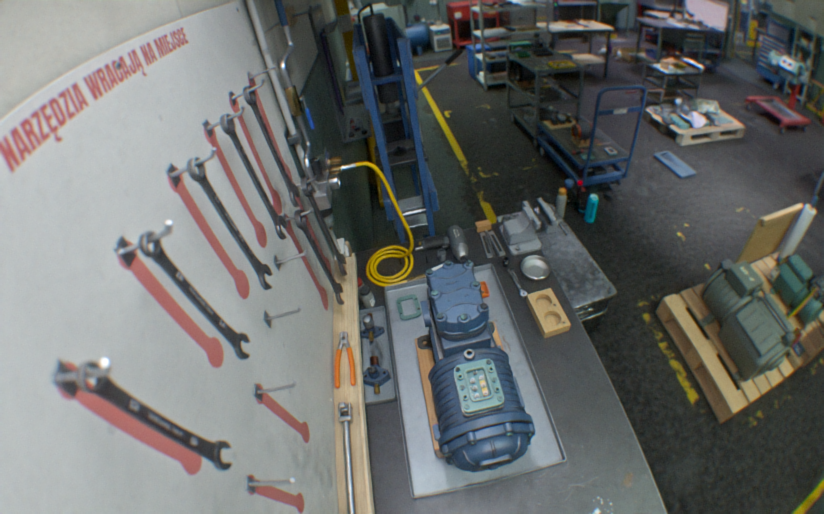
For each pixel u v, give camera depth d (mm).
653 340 1799
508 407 639
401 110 1725
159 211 322
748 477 1072
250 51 657
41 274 163
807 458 944
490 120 4074
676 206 2566
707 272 2043
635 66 5187
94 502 143
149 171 312
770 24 3882
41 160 170
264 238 604
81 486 139
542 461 782
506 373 705
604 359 1790
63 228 191
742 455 1170
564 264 1896
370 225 2637
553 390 921
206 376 344
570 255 1936
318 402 679
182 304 334
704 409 1426
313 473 545
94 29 234
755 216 2312
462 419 634
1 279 125
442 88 5097
